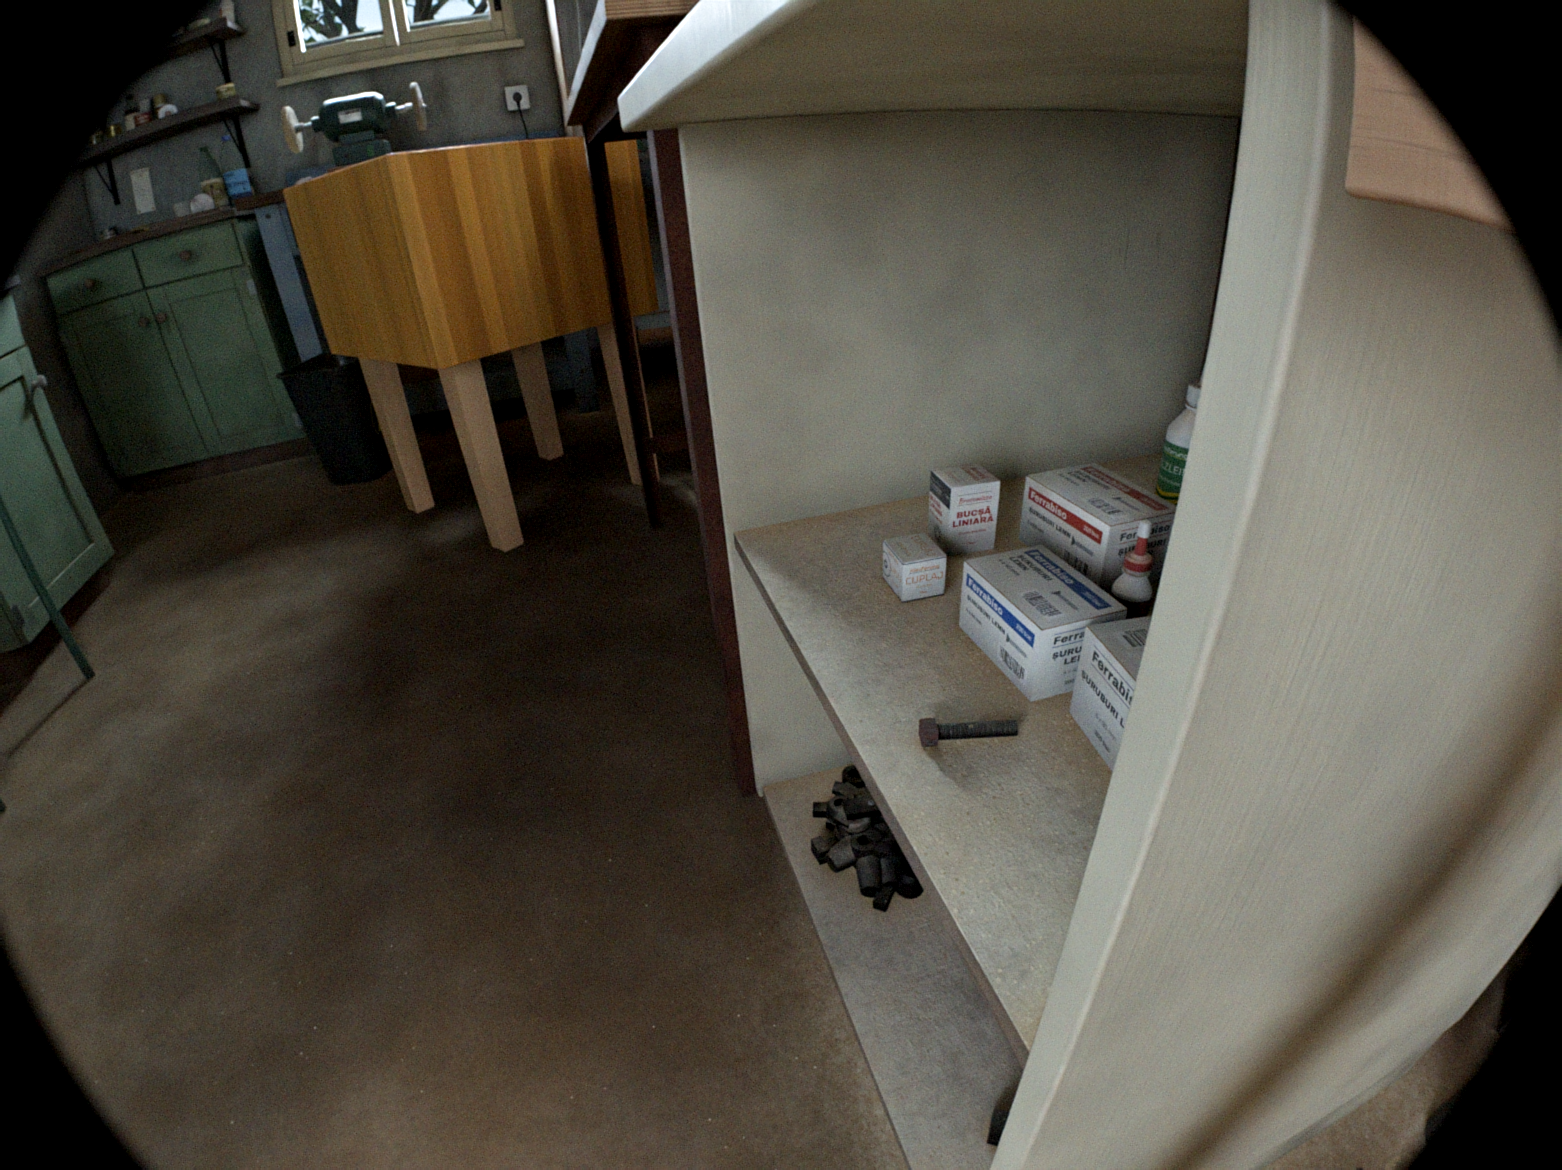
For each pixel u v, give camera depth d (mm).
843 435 686
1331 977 294
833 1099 668
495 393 2584
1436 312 116
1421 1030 486
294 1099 678
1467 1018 628
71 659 1477
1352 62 88
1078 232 645
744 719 940
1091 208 636
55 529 1546
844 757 908
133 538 2079
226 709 1275
